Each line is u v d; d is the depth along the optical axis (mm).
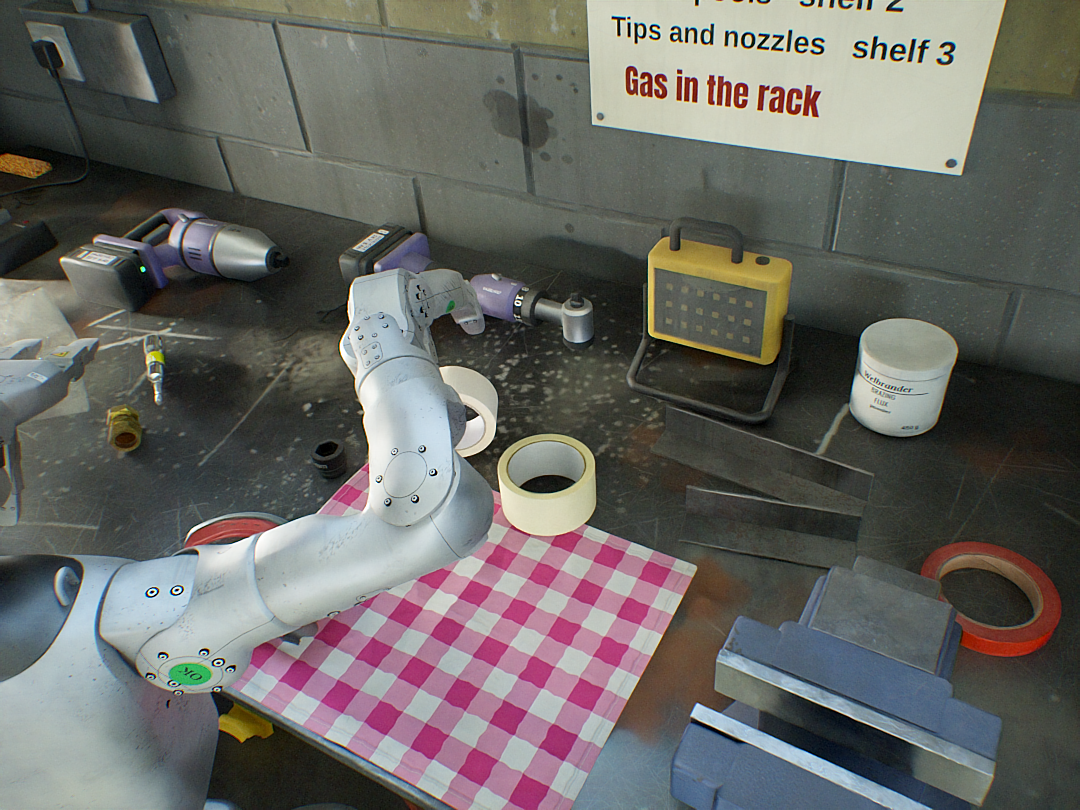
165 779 634
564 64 1069
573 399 1040
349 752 725
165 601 578
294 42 1265
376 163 1330
